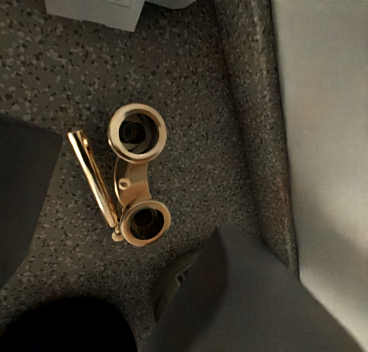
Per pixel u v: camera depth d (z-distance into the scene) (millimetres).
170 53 154
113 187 162
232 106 193
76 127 139
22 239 77
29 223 77
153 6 140
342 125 140
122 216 132
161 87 158
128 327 173
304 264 254
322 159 165
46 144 64
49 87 126
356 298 209
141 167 130
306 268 255
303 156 179
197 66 167
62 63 126
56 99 130
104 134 148
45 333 134
